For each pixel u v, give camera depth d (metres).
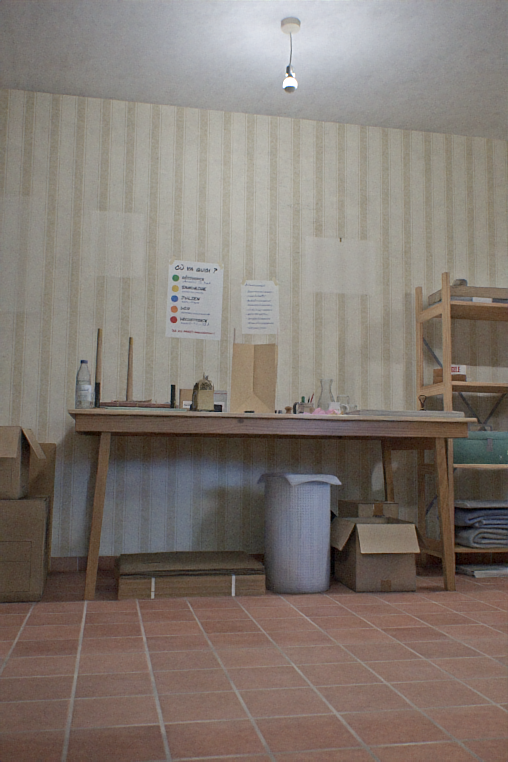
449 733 1.584
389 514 3.734
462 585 3.437
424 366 4.199
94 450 3.794
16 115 3.892
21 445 3.048
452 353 4.241
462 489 4.167
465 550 3.696
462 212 4.346
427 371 4.199
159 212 3.989
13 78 3.787
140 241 3.953
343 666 2.083
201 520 3.864
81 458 3.778
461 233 4.330
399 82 3.783
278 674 1.999
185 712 1.695
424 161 4.331
